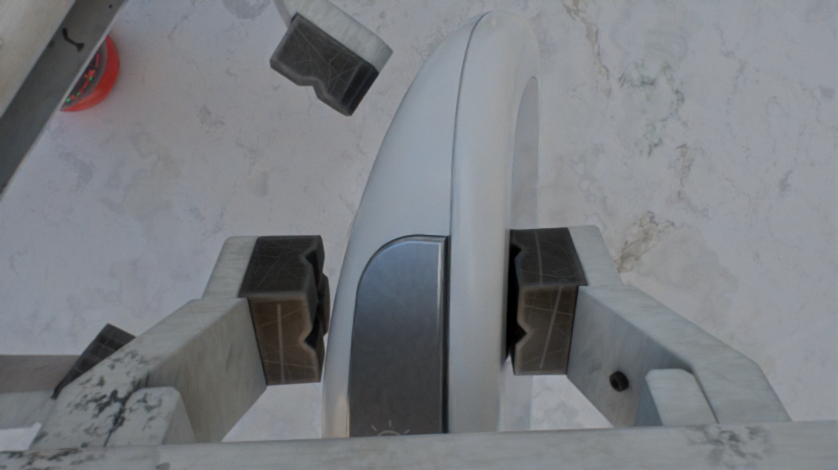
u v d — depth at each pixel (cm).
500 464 5.7
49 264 37.8
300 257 9.8
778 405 7.1
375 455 5.8
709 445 5.9
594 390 9.5
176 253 38.1
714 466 5.6
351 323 8.9
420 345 8.5
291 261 9.7
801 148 39.7
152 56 37.5
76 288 37.9
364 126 38.3
